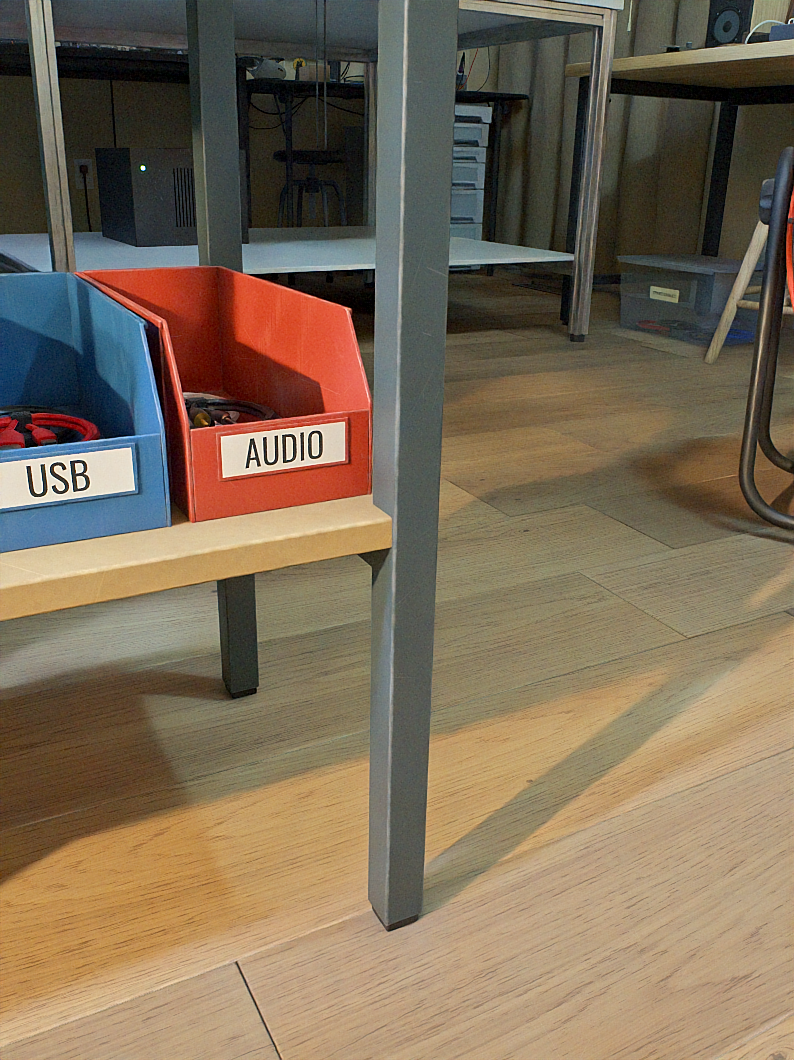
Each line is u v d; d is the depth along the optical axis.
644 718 0.840
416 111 0.416
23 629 0.971
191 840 0.677
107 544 0.449
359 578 1.107
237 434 0.471
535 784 0.747
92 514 0.450
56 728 0.805
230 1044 0.519
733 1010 0.546
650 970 0.573
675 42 3.115
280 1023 0.533
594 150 2.402
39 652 0.927
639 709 0.853
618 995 0.555
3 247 2.476
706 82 2.667
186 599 1.045
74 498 0.442
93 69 3.424
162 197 2.520
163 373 0.476
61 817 0.697
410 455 0.478
